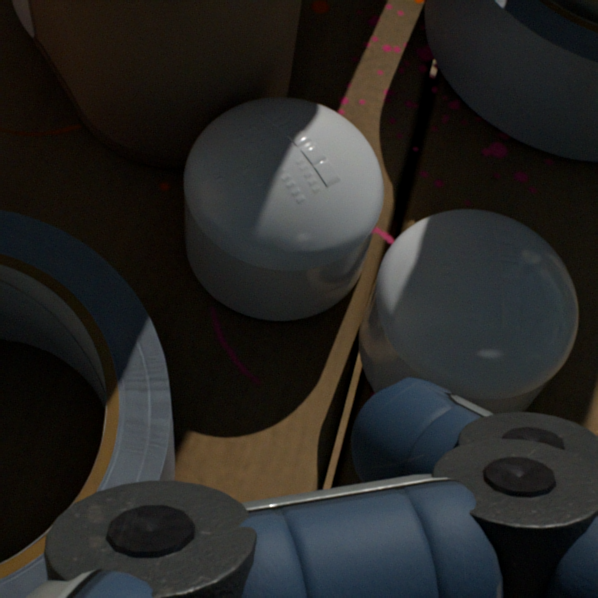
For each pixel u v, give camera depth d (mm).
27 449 263
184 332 281
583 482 86
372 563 78
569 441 115
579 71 280
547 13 280
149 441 219
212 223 255
